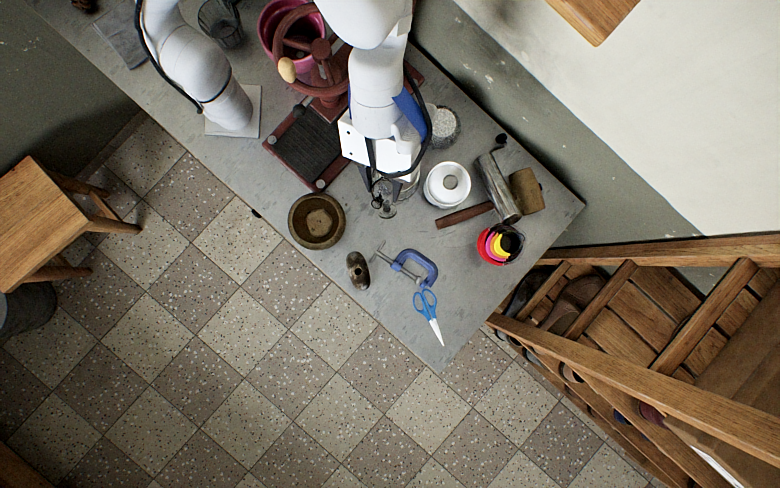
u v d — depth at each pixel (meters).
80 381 1.837
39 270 1.539
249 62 1.123
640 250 1.096
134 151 1.876
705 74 0.625
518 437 1.950
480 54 0.991
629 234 1.158
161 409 1.855
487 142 1.158
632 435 1.470
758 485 0.639
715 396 0.618
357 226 1.130
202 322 1.875
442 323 1.137
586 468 1.966
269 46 1.044
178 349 1.866
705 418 0.606
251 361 1.884
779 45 0.524
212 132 1.104
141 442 1.846
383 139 0.682
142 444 1.846
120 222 1.715
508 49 0.903
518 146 1.163
